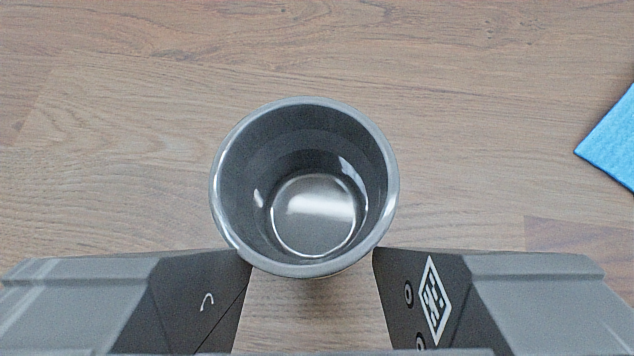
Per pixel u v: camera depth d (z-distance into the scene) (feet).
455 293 0.205
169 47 0.846
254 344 0.603
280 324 0.614
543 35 0.822
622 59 0.790
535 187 0.688
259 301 0.629
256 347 0.602
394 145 0.732
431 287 0.244
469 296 0.190
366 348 0.595
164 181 0.719
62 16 0.894
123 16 0.887
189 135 0.756
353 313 0.616
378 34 0.839
